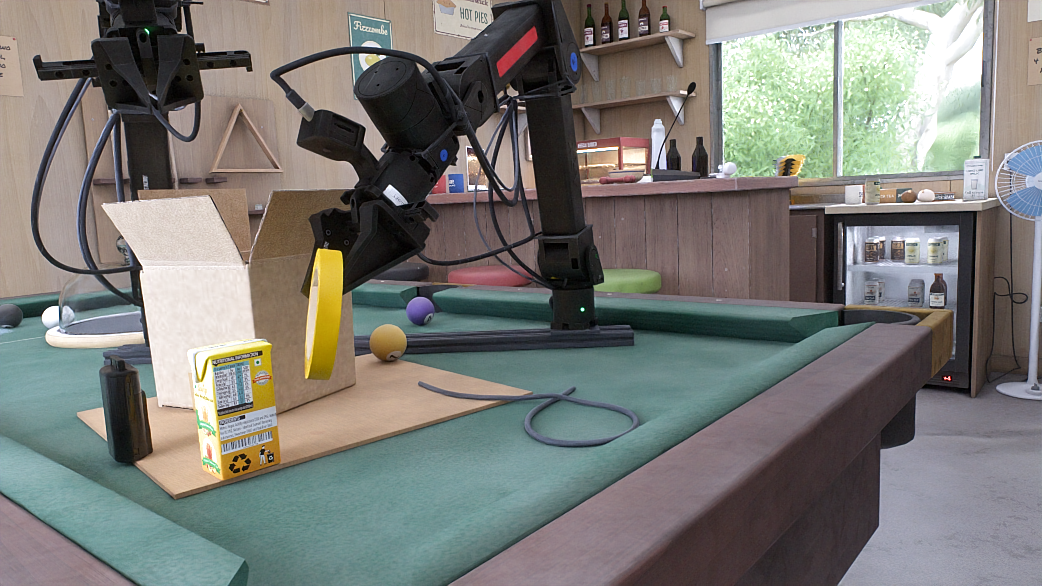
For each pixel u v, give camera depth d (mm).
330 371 590
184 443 690
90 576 359
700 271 2745
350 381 872
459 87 723
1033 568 1910
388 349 981
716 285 2712
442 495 551
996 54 3623
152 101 982
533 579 337
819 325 1000
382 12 3787
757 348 997
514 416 741
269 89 3313
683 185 2560
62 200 2690
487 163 767
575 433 679
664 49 4770
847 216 3652
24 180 2594
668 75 4776
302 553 469
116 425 637
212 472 600
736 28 4435
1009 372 3724
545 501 427
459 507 528
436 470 603
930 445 2822
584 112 5018
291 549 475
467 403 780
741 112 7889
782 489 494
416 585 338
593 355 1002
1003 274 3752
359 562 454
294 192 730
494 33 837
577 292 1045
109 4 682
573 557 355
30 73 2593
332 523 511
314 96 3496
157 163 1011
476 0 4316
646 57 4859
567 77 926
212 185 3108
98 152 935
